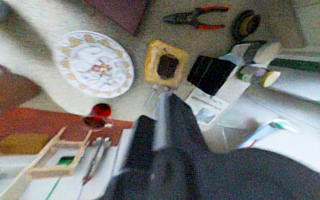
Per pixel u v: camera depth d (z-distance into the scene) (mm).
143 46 253
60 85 251
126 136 1430
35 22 182
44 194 1024
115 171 1012
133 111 364
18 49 195
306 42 321
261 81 317
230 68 194
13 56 199
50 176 1023
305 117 928
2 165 900
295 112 989
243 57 282
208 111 482
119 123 1499
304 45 334
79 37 188
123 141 1341
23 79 213
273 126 1055
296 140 938
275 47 240
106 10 160
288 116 1024
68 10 185
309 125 897
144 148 55
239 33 282
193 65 322
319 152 819
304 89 843
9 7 165
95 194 1181
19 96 198
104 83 258
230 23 281
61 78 243
